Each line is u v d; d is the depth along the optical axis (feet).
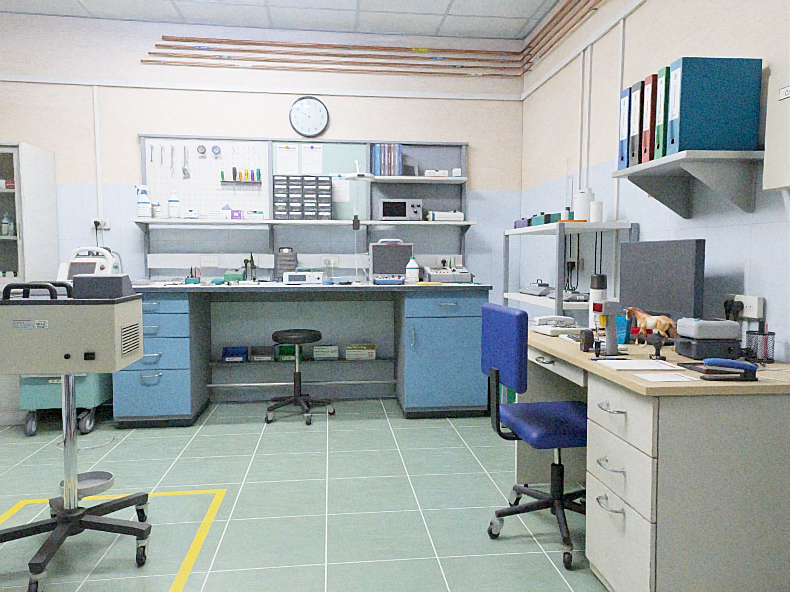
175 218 13.521
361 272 14.822
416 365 12.762
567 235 12.235
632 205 9.639
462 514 8.230
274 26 14.085
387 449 10.967
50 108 13.779
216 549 7.275
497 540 7.491
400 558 7.042
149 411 12.192
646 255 8.052
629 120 7.828
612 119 10.321
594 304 6.845
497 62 14.871
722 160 6.767
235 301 14.313
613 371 5.888
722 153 6.597
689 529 5.387
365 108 14.576
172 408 12.239
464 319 12.816
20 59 13.646
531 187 14.383
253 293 14.348
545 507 7.610
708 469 5.371
